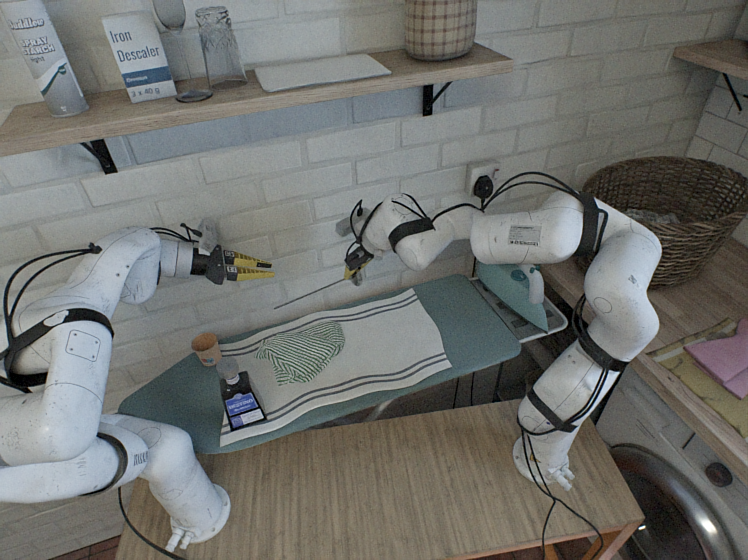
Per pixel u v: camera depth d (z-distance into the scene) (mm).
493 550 939
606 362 716
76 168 864
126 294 814
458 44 847
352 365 1100
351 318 1218
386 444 1103
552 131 1223
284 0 820
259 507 997
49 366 530
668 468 1117
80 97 716
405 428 1134
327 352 1088
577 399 721
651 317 631
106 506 1524
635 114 1292
